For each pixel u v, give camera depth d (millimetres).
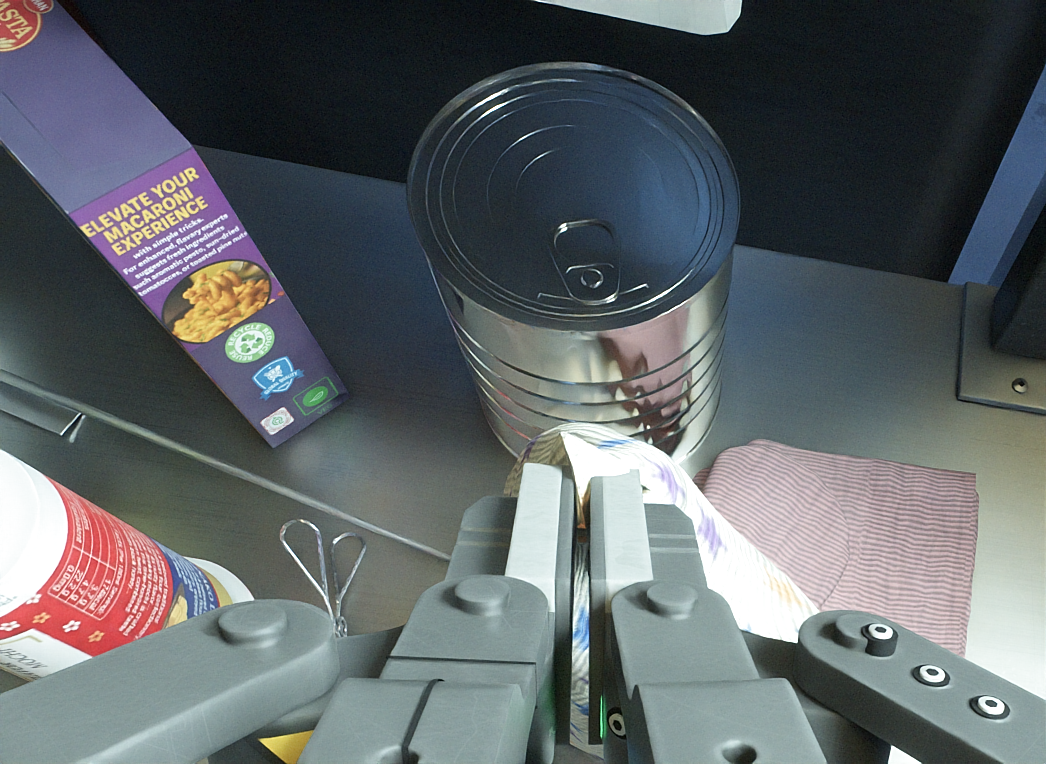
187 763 68
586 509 116
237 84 491
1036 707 82
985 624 378
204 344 297
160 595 283
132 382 359
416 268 390
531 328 268
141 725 65
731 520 347
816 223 543
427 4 434
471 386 378
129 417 355
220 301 289
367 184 398
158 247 260
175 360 364
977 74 439
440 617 83
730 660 83
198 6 448
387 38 454
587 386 298
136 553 273
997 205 1582
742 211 540
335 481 359
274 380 331
